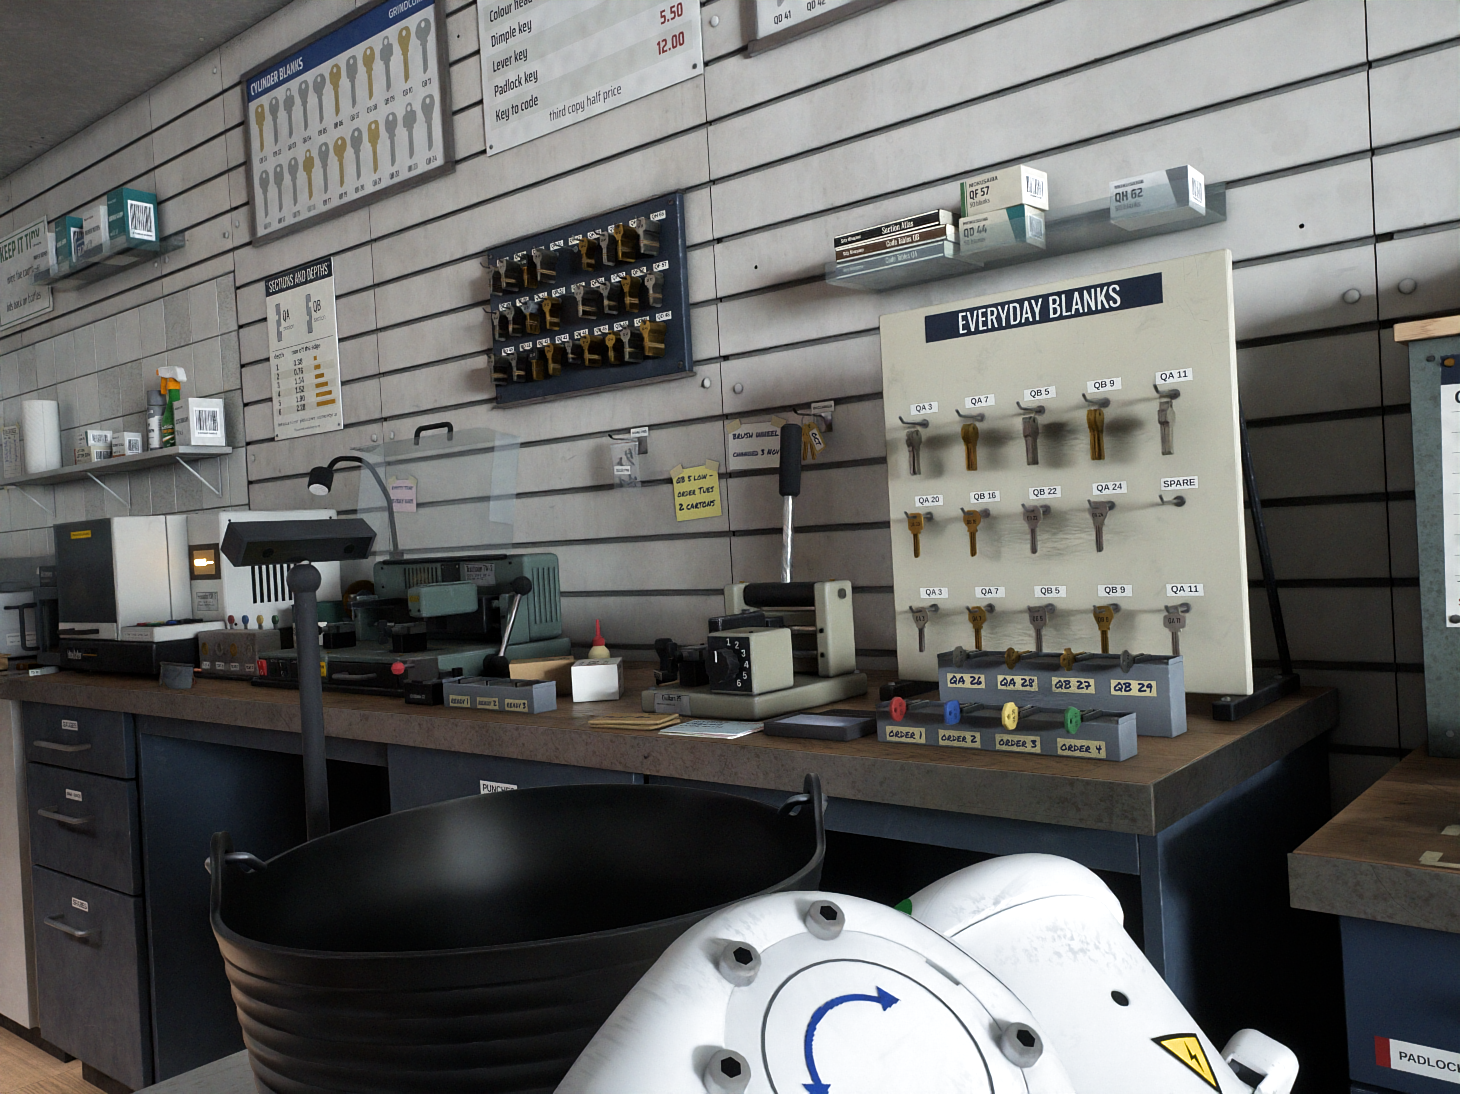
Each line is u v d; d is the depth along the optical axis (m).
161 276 3.336
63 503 3.822
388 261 2.643
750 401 2.002
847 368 1.873
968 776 1.090
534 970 0.521
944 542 1.509
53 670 2.880
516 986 0.522
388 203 2.633
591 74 2.202
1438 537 1.199
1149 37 1.550
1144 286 1.332
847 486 1.883
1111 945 0.257
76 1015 2.466
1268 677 1.491
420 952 0.521
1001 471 1.454
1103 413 1.348
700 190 2.052
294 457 2.930
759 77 1.959
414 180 2.547
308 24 2.800
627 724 1.420
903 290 1.802
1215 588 1.298
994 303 1.450
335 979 0.530
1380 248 1.391
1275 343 1.469
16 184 3.936
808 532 1.938
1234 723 1.235
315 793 0.992
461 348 2.492
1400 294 1.380
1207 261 1.288
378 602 2.146
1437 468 1.197
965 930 0.256
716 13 2.011
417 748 1.668
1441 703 1.204
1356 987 0.916
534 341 2.315
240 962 0.569
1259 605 1.494
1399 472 1.389
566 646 2.068
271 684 2.094
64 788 2.459
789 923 0.218
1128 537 1.357
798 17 1.894
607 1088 0.186
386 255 2.647
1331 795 1.451
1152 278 1.326
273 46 2.902
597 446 2.244
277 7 2.865
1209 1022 1.097
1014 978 0.246
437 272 2.532
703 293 2.058
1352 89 1.403
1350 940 0.917
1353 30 1.400
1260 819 1.234
